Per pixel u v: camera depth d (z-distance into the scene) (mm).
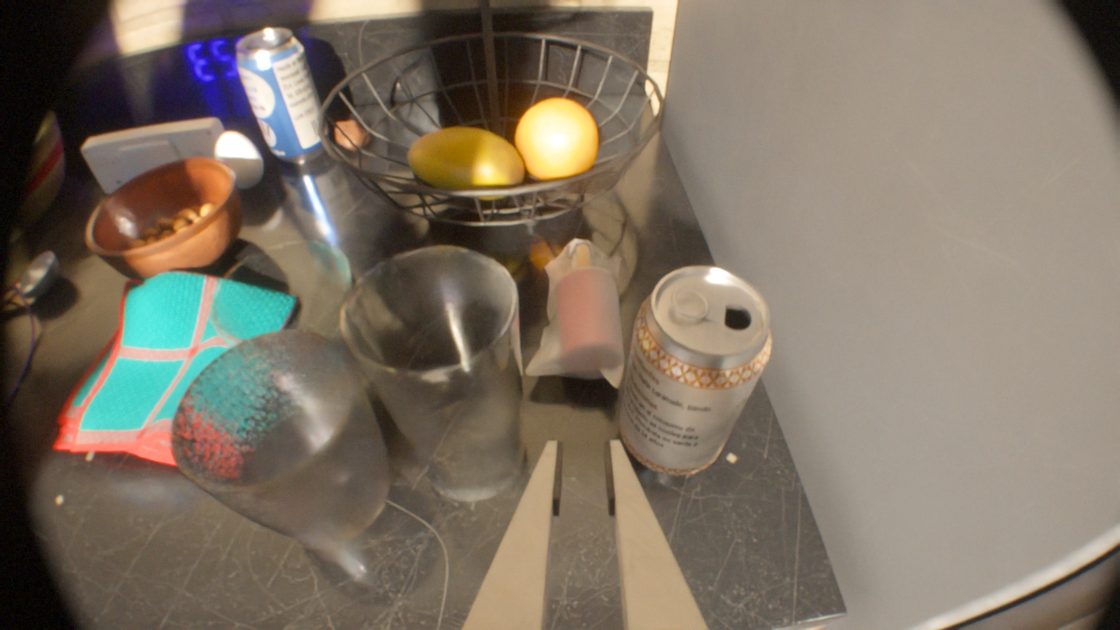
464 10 542
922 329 227
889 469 256
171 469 298
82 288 396
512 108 598
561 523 290
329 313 385
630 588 118
